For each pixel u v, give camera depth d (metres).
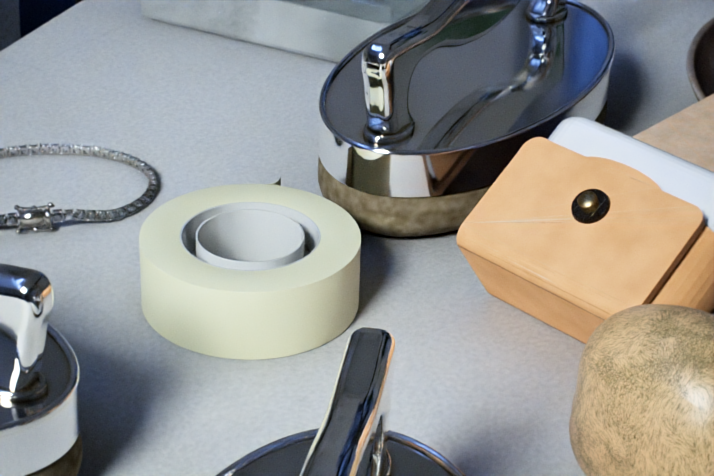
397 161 0.447
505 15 0.496
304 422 0.391
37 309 0.335
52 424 0.345
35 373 0.347
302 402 0.398
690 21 0.612
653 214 0.400
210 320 0.409
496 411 0.397
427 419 0.394
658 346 0.340
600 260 0.399
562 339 0.425
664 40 0.595
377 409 0.306
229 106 0.537
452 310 0.435
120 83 0.550
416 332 0.426
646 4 0.625
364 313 0.433
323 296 0.412
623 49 0.587
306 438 0.338
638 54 0.584
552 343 0.423
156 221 0.432
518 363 0.415
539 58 0.505
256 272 0.411
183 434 0.386
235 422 0.390
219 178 0.494
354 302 0.427
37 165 0.498
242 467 0.329
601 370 0.347
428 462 0.333
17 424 0.338
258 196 0.445
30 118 0.526
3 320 0.338
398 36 0.445
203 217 0.438
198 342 0.413
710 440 0.331
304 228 0.438
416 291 0.443
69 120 0.525
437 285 0.446
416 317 0.432
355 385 0.308
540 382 0.408
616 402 0.343
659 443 0.336
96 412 0.392
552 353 0.419
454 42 0.470
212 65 0.564
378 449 0.323
